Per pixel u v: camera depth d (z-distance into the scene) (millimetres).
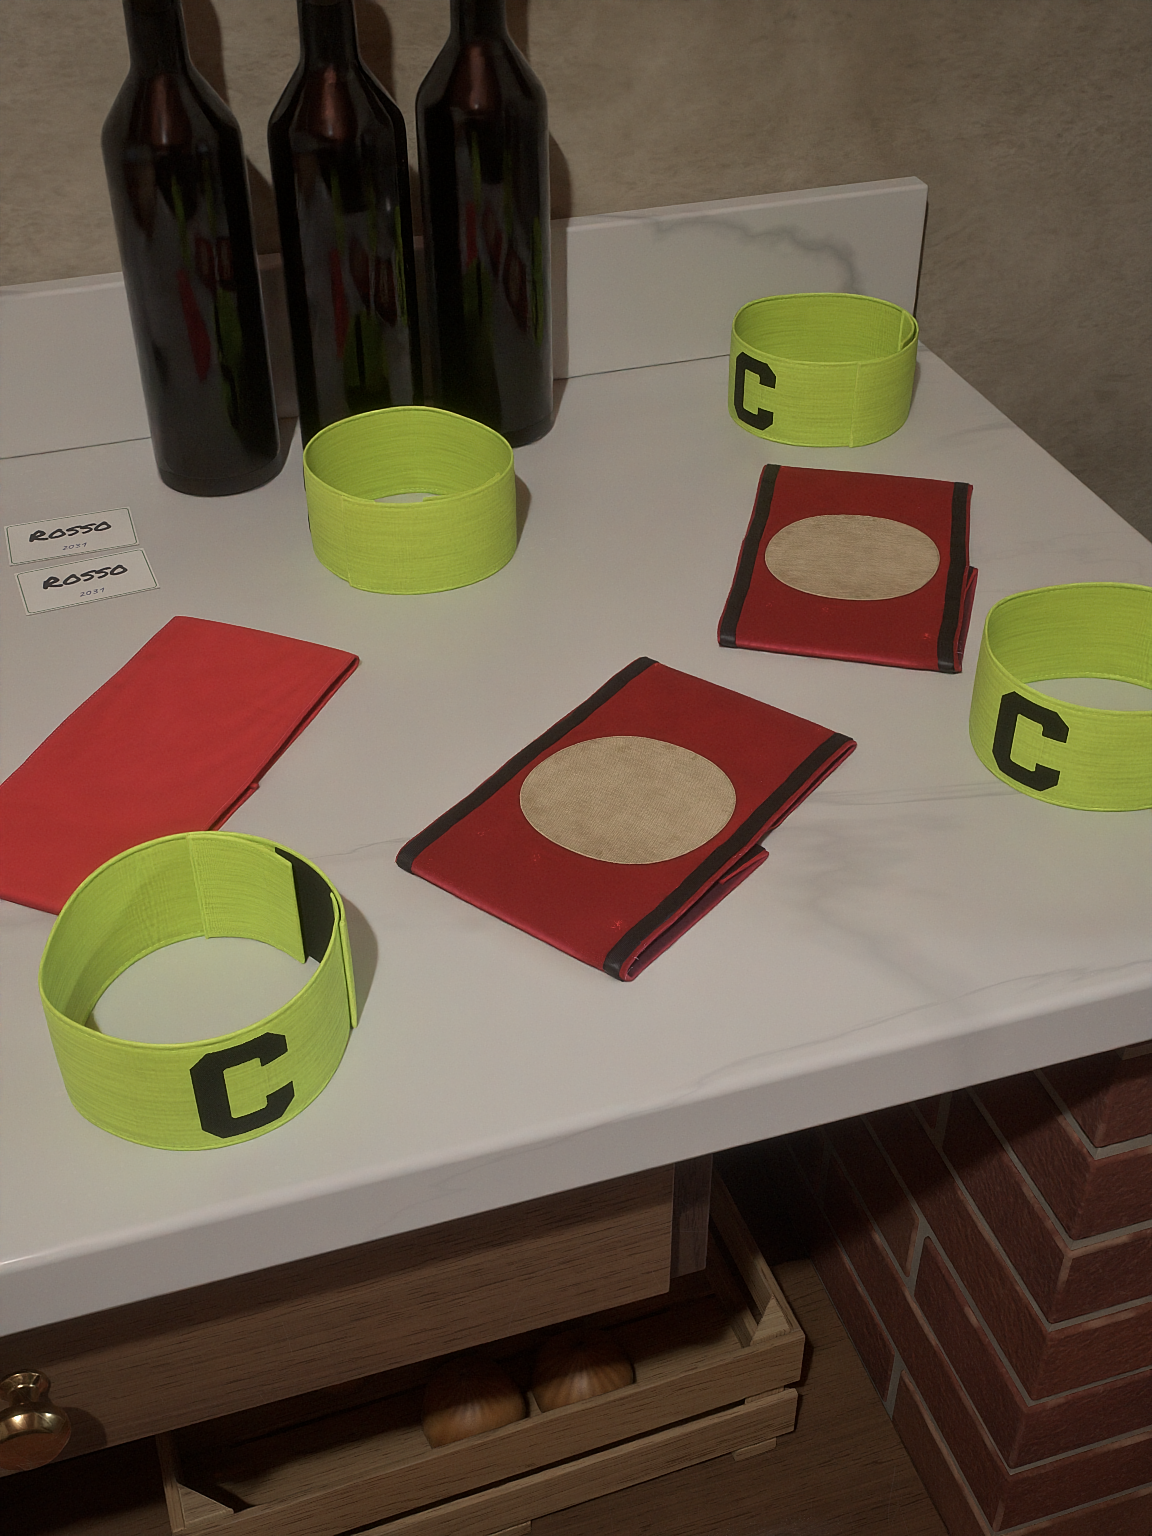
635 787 770
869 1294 1194
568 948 694
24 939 709
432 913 720
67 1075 622
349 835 761
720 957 698
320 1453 1157
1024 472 1020
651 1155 655
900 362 1029
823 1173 1247
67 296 995
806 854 748
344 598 915
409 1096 641
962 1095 983
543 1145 632
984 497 997
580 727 807
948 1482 1118
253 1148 622
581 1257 767
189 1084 599
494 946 704
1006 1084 926
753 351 1030
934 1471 1139
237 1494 1135
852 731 819
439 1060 655
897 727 821
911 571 914
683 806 759
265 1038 600
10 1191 608
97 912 668
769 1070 651
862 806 774
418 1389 1215
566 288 1087
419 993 683
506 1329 782
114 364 1027
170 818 759
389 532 893
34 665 867
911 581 906
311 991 613
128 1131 620
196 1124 612
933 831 760
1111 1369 979
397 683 853
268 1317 725
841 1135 1189
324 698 840
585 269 1083
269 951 703
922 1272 1089
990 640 818
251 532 971
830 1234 1253
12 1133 628
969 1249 1016
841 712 831
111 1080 604
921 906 722
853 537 942
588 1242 762
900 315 1079
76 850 742
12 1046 662
